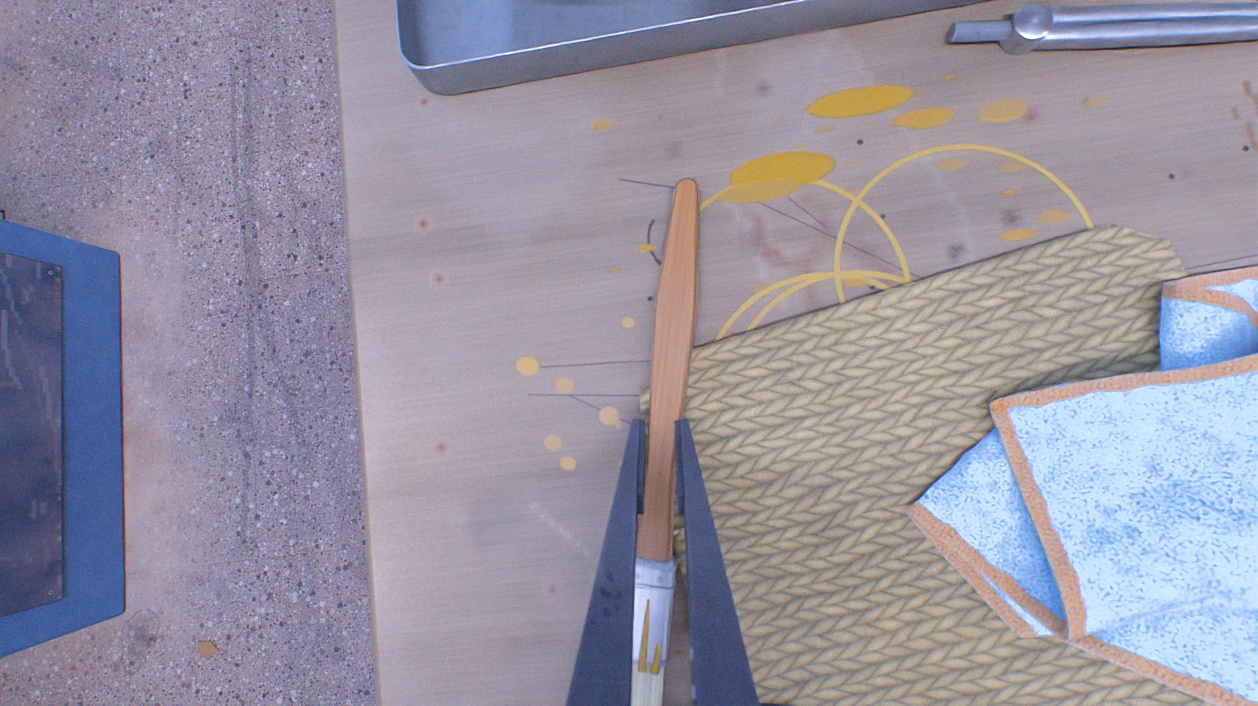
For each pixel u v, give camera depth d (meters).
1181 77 0.187
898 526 0.176
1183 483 0.143
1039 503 0.156
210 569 1.095
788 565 0.178
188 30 1.230
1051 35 0.185
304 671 1.057
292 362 1.125
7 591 0.911
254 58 1.207
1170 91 0.187
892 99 0.194
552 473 0.192
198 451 1.123
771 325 0.186
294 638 1.065
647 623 0.167
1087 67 0.190
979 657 0.170
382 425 0.199
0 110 1.253
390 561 0.194
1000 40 0.190
